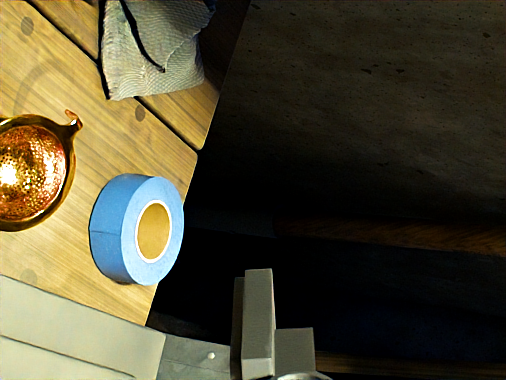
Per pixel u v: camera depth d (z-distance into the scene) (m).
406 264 1.794
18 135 0.739
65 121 0.807
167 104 0.901
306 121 1.389
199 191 1.747
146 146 0.886
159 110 0.895
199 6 0.834
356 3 1.094
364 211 1.624
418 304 1.986
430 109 1.262
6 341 0.639
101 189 0.847
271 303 0.230
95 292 0.853
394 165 1.439
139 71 0.840
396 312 1.996
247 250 1.966
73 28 0.802
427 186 1.472
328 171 1.521
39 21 0.774
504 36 1.070
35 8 0.778
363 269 1.881
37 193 0.791
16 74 0.761
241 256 2.011
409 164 1.422
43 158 0.747
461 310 1.943
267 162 1.554
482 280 1.762
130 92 0.853
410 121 1.306
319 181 1.565
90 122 0.829
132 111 0.867
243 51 1.260
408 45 1.141
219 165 1.617
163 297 2.190
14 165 0.748
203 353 1.344
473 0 1.027
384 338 1.988
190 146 0.943
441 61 1.152
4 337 0.639
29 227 0.736
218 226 1.651
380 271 1.865
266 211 1.613
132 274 0.842
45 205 0.740
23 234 0.783
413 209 1.562
